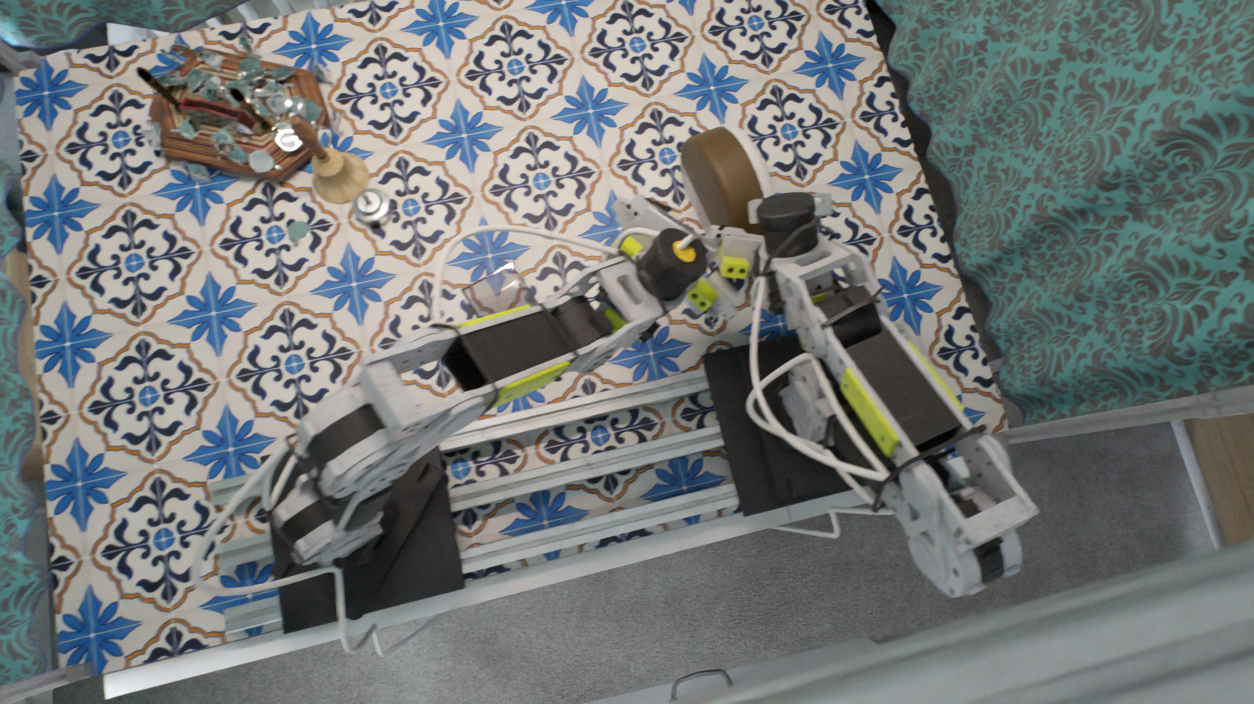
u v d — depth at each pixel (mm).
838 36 1122
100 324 968
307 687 1656
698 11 1118
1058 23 770
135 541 913
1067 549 1816
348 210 1020
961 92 998
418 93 1064
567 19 1103
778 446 935
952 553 608
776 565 1770
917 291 1040
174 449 939
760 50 1110
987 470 606
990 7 873
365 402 556
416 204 1027
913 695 109
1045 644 111
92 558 906
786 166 1071
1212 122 618
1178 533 1840
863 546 1791
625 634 1717
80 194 1004
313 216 1015
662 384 961
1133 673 116
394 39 1080
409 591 883
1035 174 860
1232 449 1895
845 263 701
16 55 1022
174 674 886
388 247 1012
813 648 1734
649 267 695
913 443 611
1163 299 725
